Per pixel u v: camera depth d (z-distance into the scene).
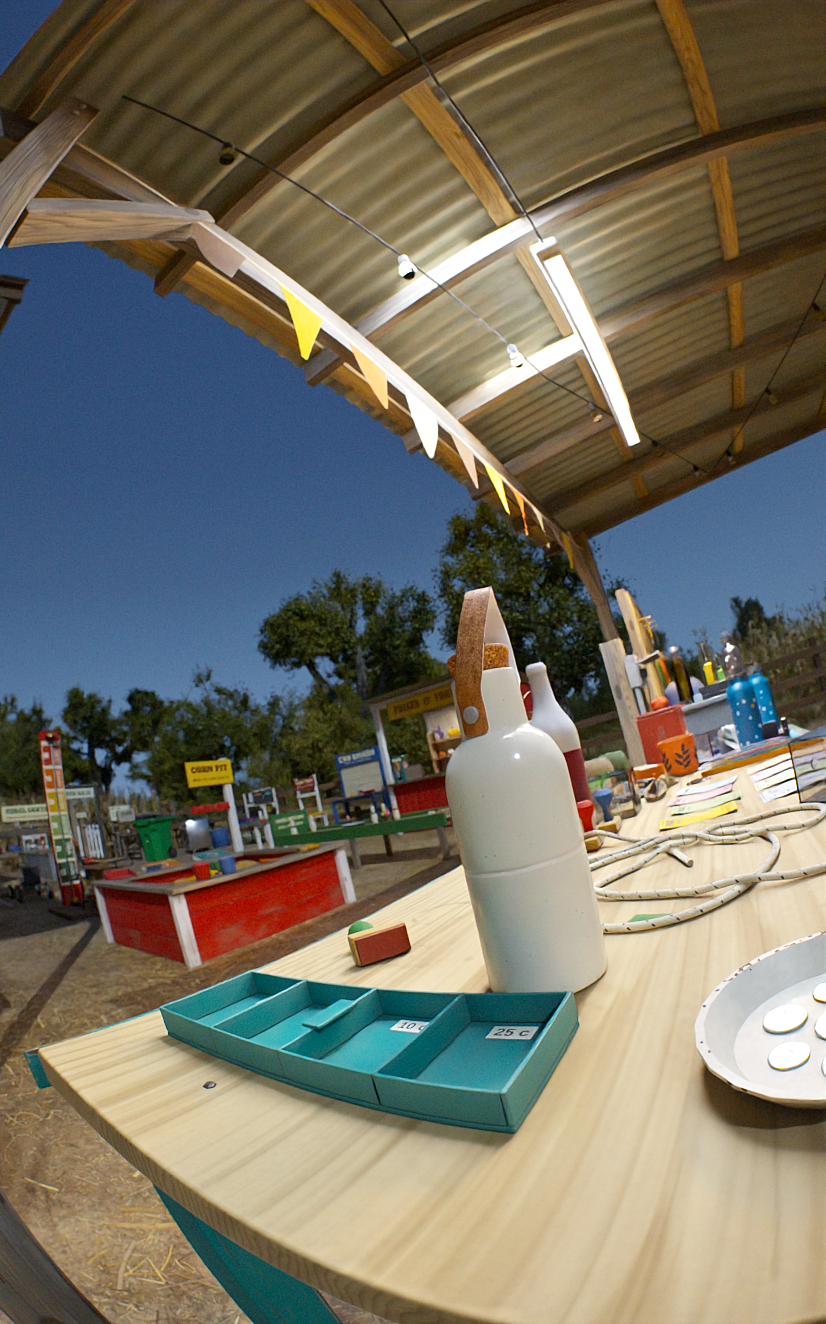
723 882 0.326
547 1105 0.155
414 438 2.028
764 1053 0.131
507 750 0.292
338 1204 0.109
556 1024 0.195
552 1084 0.170
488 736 0.305
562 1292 0.056
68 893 4.846
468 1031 0.235
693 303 1.613
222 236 0.897
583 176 1.034
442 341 1.639
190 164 0.767
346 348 1.278
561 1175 0.110
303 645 27.960
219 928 2.936
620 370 1.996
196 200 0.875
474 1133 0.147
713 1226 0.062
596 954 0.268
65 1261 0.303
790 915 0.244
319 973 0.382
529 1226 0.088
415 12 0.505
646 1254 0.062
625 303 1.599
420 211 1.112
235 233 1.018
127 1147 0.140
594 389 2.051
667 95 0.727
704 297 1.583
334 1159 0.138
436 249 1.258
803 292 1.523
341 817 11.584
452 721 10.189
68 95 0.437
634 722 2.014
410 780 8.415
